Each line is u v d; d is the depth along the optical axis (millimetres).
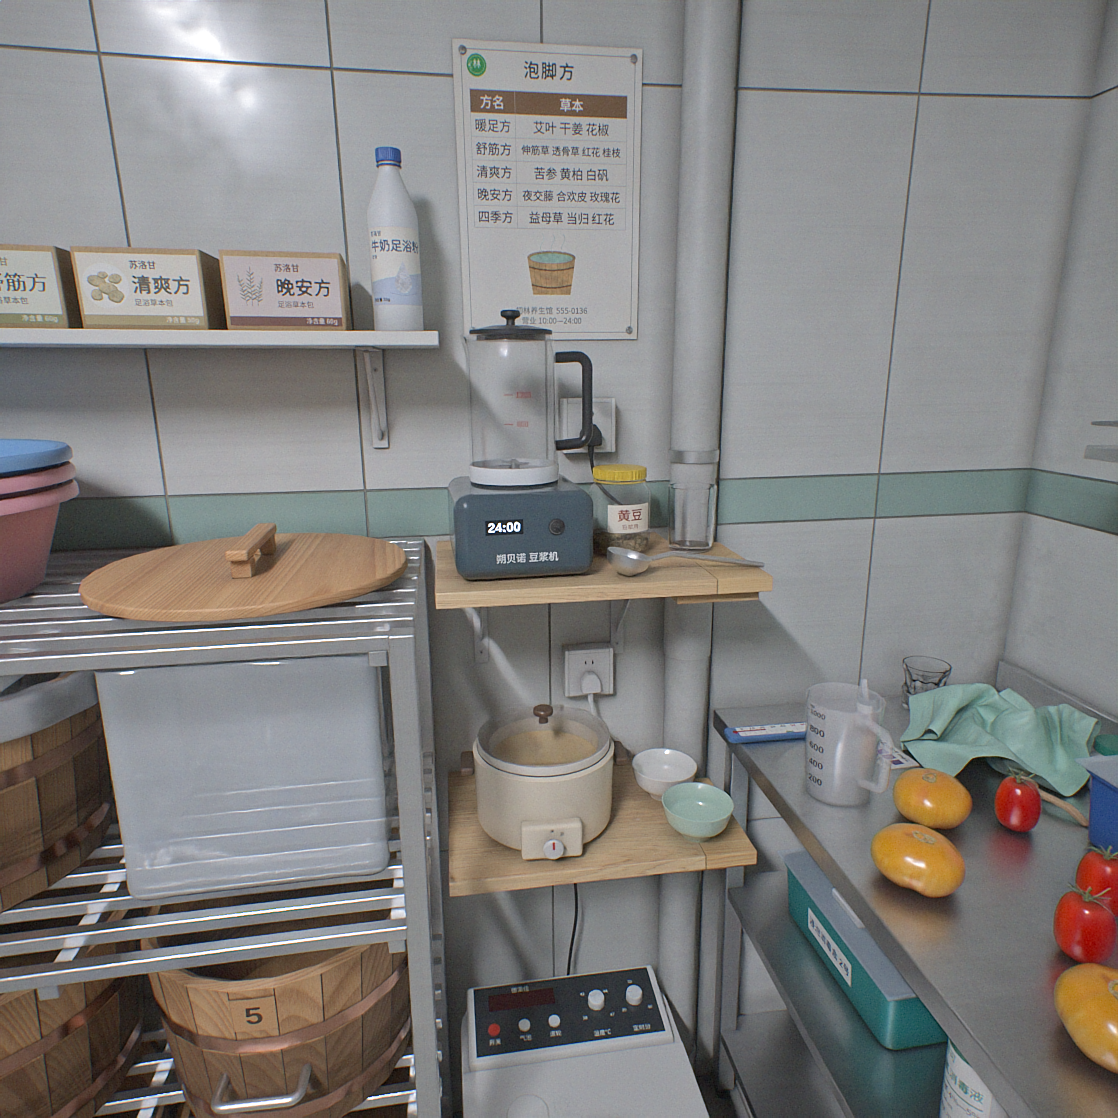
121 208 1094
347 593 885
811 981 1248
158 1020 1414
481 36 1110
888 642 1457
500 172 1152
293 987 951
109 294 976
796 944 1326
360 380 1197
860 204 1249
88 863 1226
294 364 1177
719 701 1433
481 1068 1292
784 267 1255
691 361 1197
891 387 1334
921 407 1351
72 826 990
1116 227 1224
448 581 1033
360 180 1130
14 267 956
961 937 862
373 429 1210
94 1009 1030
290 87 1089
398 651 808
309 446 1209
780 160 1214
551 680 1371
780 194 1226
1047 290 1334
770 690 1444
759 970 1600
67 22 1035
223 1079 979
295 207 1126
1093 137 1262
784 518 1363
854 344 1305
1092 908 808
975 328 1331
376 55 1096
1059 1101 677
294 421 1197
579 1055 1316
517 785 1108
